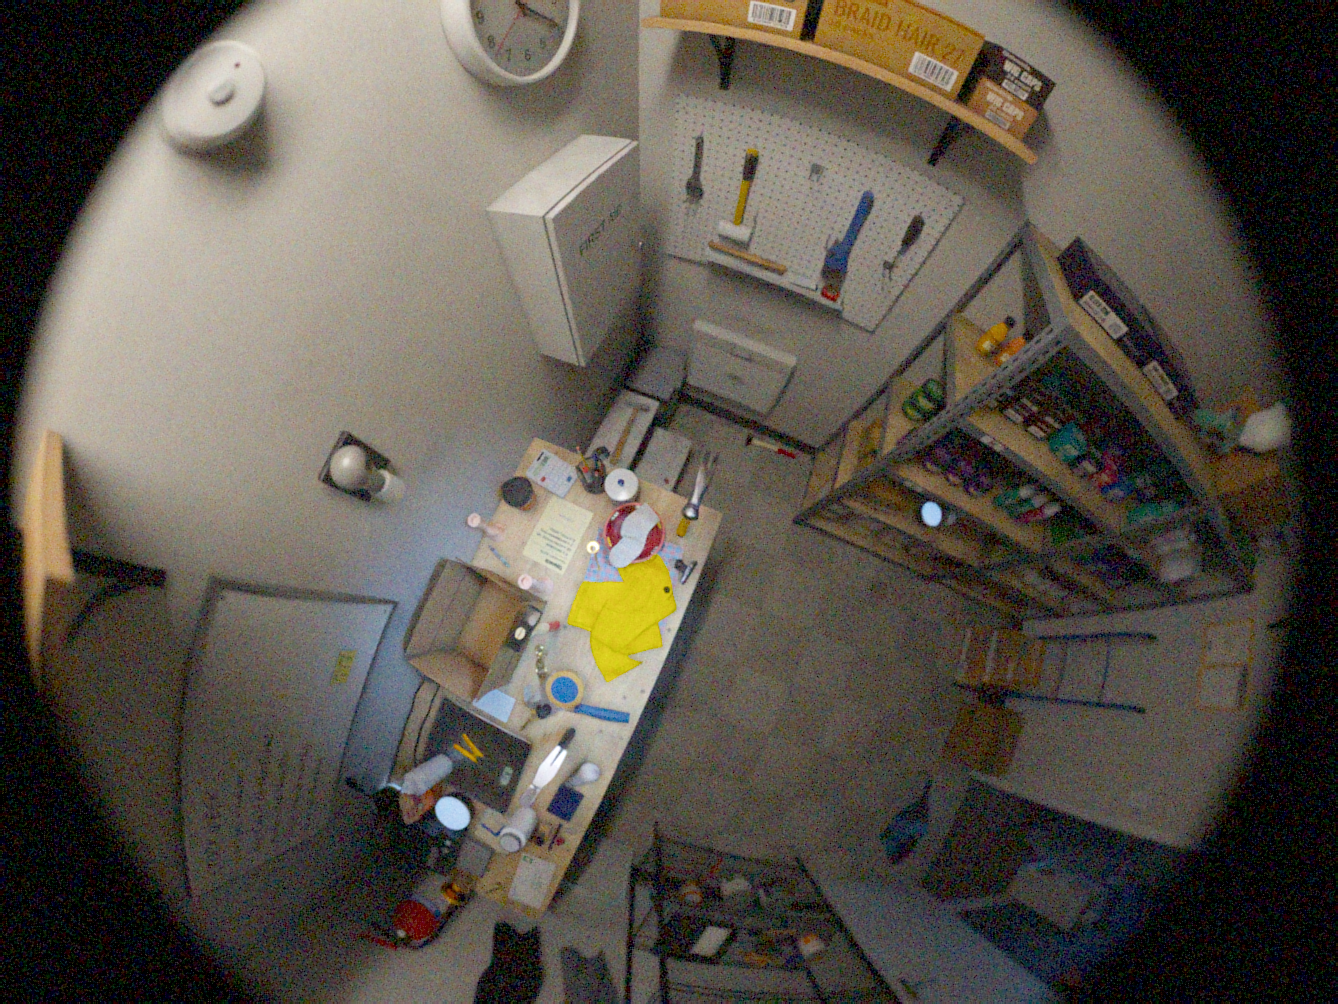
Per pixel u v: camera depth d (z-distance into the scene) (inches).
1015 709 61.43
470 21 8.21
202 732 9.83
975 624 75.13
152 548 7.61
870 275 38.11
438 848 28.90
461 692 29.71
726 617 75.20
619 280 35.50
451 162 15.85
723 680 71.71
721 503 81.61
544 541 42.73
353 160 10.36
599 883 49.01
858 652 73.51
